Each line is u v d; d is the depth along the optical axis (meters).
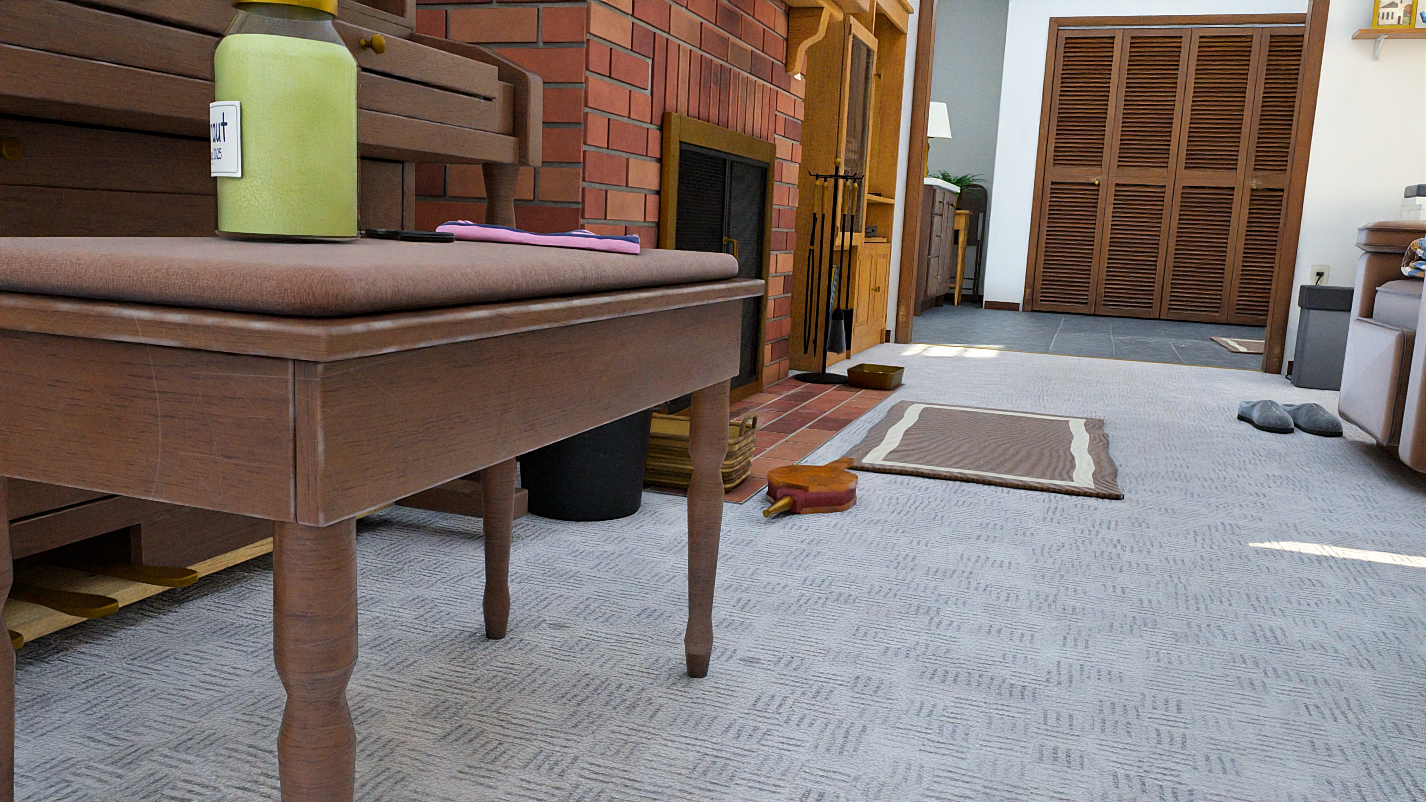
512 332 0.711
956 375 4.184
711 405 1.218
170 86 1.036
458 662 1.292
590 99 2.206
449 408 0.683
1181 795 1.061
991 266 8.141
